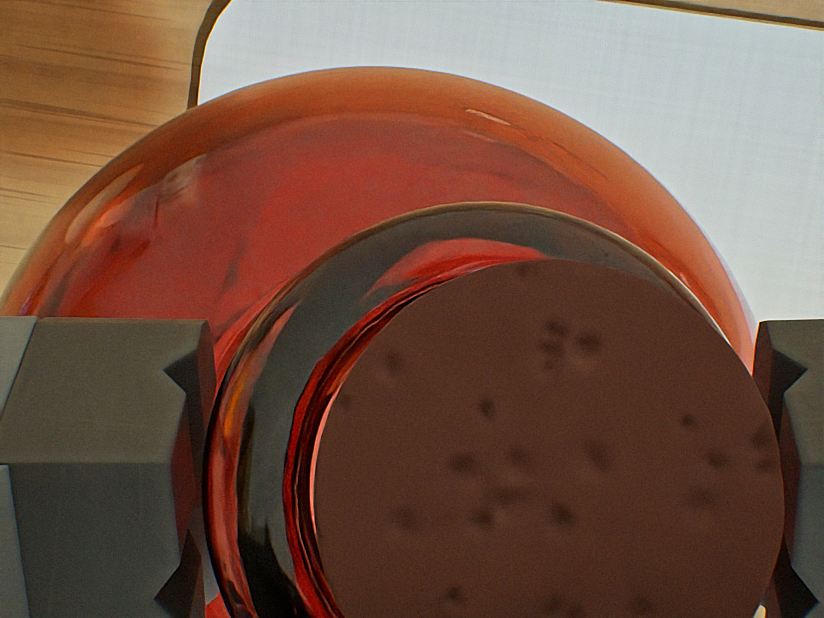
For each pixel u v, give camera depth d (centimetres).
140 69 30.9
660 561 9.4
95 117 31.2
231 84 30.6
